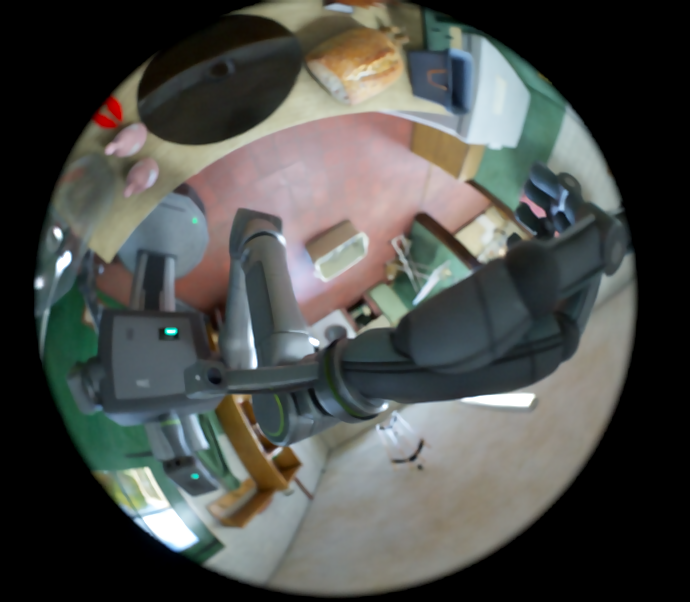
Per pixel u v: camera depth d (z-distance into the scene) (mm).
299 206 1286
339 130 892
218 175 747
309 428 115
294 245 1597
